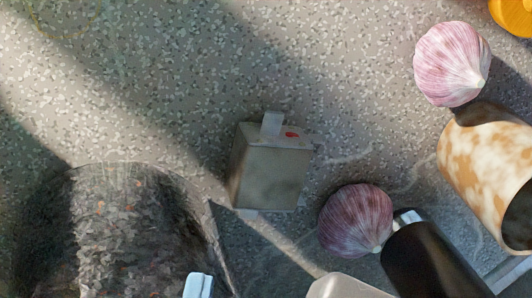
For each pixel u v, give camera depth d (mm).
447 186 487
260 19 375
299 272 491
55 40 347
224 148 415
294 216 460
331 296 134
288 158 395
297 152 394
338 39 395
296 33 386
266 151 387
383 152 452
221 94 394
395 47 409
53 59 352
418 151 460
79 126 379
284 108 411
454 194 494
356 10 388
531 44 438
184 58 375
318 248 483
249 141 383
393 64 416
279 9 375
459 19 411
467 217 512
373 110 431
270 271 482
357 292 135
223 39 375
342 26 391
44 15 337
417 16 402
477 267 551
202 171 419
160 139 399
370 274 514
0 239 404
